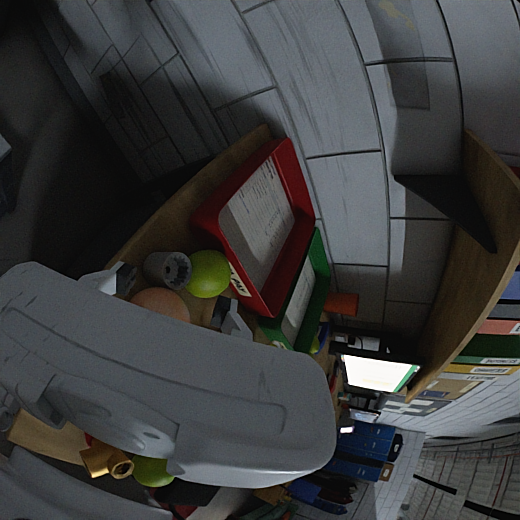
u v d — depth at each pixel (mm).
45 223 641
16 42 265
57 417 68
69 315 87
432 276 588
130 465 159
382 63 269
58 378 57
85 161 740
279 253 553
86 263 633
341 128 424
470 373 420
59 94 556
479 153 222
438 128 301
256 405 89
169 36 363
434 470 4245
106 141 764
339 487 2775
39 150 564
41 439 138
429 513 2591
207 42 359
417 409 1716
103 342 85
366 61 279
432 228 480
